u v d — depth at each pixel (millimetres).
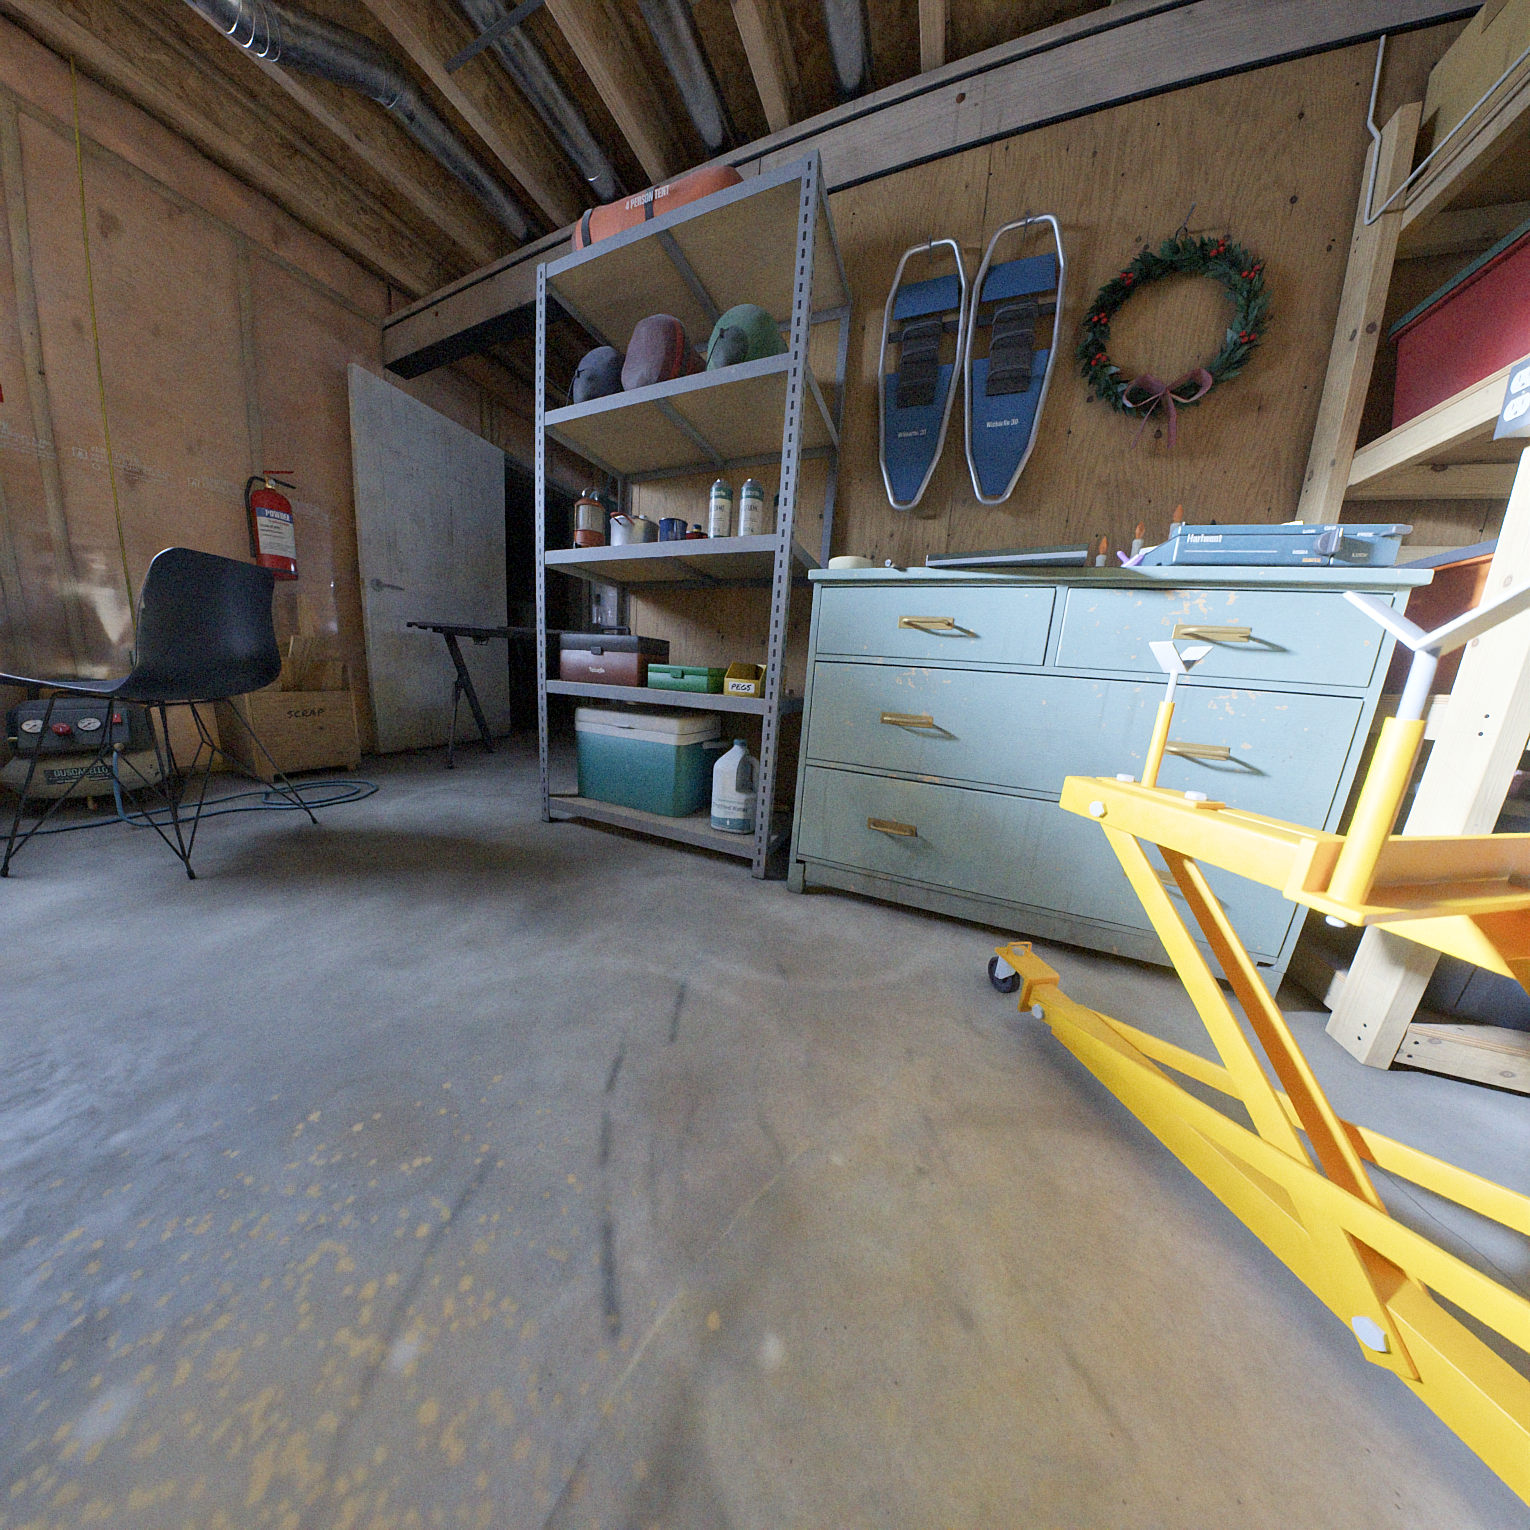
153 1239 387
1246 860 445
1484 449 805
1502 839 302
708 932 1009
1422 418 757
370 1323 355
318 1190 449
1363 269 863
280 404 1932
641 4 1067
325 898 1010
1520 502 571
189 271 1604
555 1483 285
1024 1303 400
